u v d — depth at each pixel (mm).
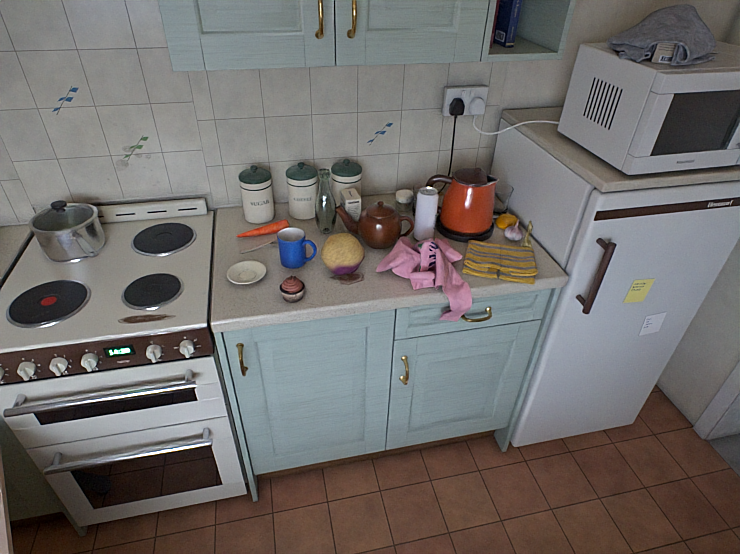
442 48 1222
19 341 1137
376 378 1514
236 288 1306
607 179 1231
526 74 1639
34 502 1503
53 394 1224
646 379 1806
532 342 1582
